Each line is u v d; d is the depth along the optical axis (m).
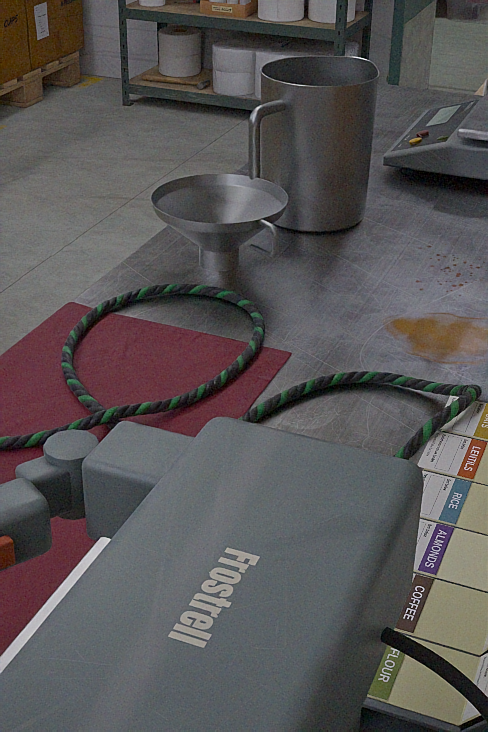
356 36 4.550
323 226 1.210
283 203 1.115
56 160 4.055
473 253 1.172
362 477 0.399
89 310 1.037
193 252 1.165
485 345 0.988
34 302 3.009
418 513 0.411
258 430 0.426
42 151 4.144
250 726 0.296
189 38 4.664
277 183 1.202
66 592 0.383
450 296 1.078
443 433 0.785
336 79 1.252
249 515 0.378
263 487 0.393
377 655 0.388
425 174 1.392
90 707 0.301
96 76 5.111
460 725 0.550
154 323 1.017
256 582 0.348
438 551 0.669
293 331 1.009
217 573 0.351
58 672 0.313
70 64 4.906
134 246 3.358
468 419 0.802
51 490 0.444
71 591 0.345
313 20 4.301
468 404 0.799
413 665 0.585
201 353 0.967
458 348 0.982
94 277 3.157
